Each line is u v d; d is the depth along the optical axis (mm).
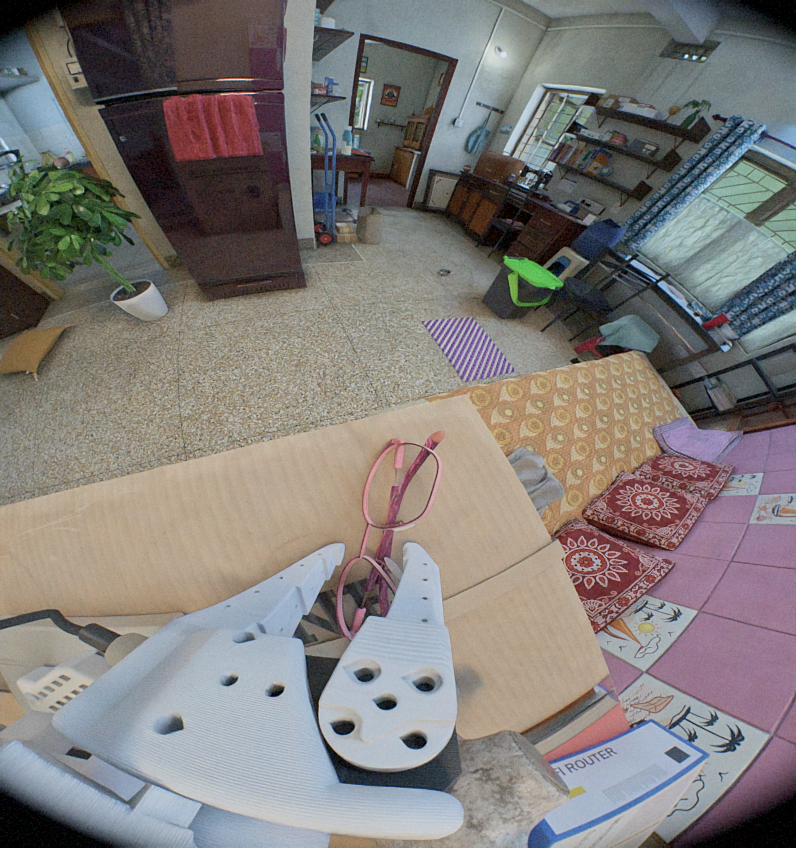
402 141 2521
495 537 115
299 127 617
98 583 61
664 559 390
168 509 89
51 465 613
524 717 60
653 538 472
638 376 1086
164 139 282
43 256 378
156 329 1004
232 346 1056
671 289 1065
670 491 587
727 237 744
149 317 984
